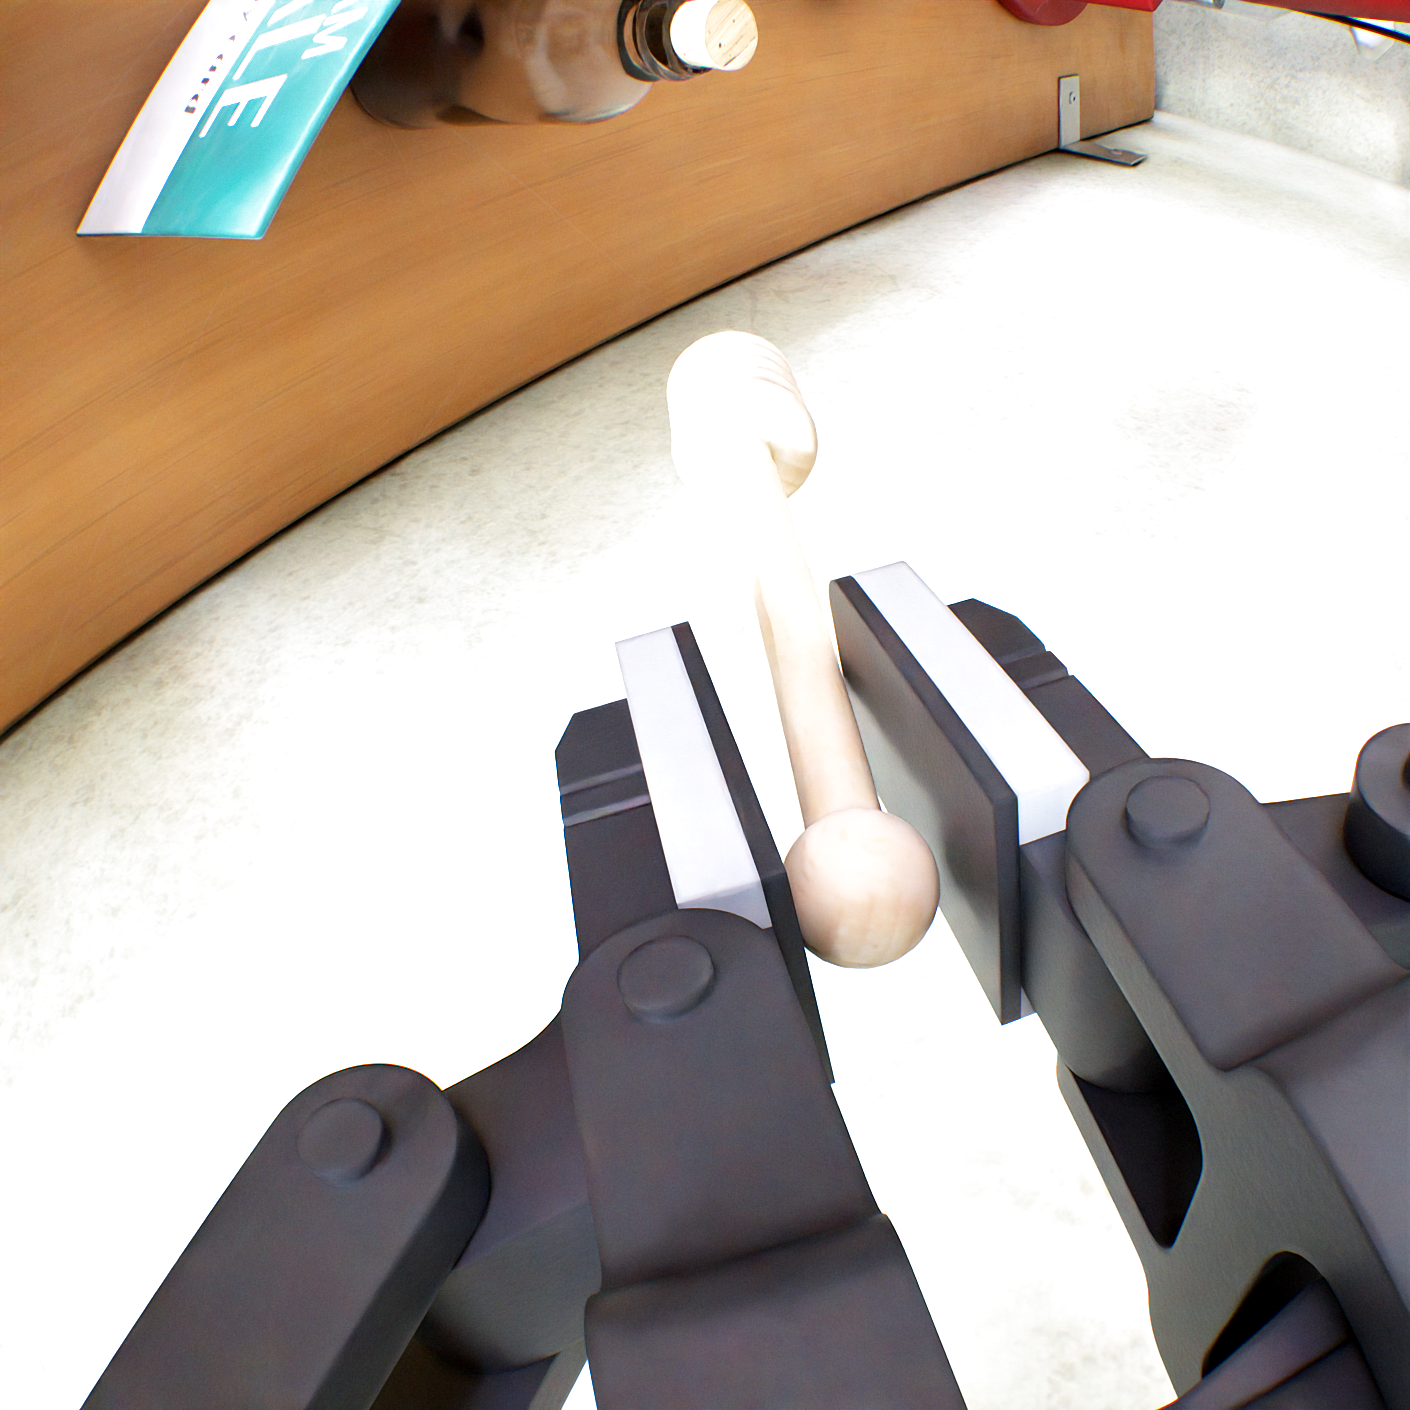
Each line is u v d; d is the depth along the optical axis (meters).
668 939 0.053
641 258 0.291
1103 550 0.203
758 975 0.051
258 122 0.117
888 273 0.330
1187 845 0.051
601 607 0.204
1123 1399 0.087
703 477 0.140
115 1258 0.109
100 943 0.152
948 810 0.071
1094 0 0.364
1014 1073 0.124
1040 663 0.077
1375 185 0.491
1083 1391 0.089
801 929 0.073
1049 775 0.060
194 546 0.219
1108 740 0.067
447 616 0.208
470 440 0.265
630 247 0.286
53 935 0.154
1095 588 0.194
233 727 0.190
